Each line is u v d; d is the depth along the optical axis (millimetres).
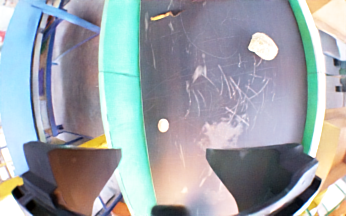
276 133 202
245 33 193
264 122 207
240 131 222
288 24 158
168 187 280
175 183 273
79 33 1265
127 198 192
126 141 218
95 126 1350
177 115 248
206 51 218
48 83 1009
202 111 235
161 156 270
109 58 174
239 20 191
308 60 158
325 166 159
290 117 190
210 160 100
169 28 227
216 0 194
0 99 167
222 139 233
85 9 1202
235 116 221
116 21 178
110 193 1525
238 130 223
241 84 211
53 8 389
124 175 197
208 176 250
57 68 1485
